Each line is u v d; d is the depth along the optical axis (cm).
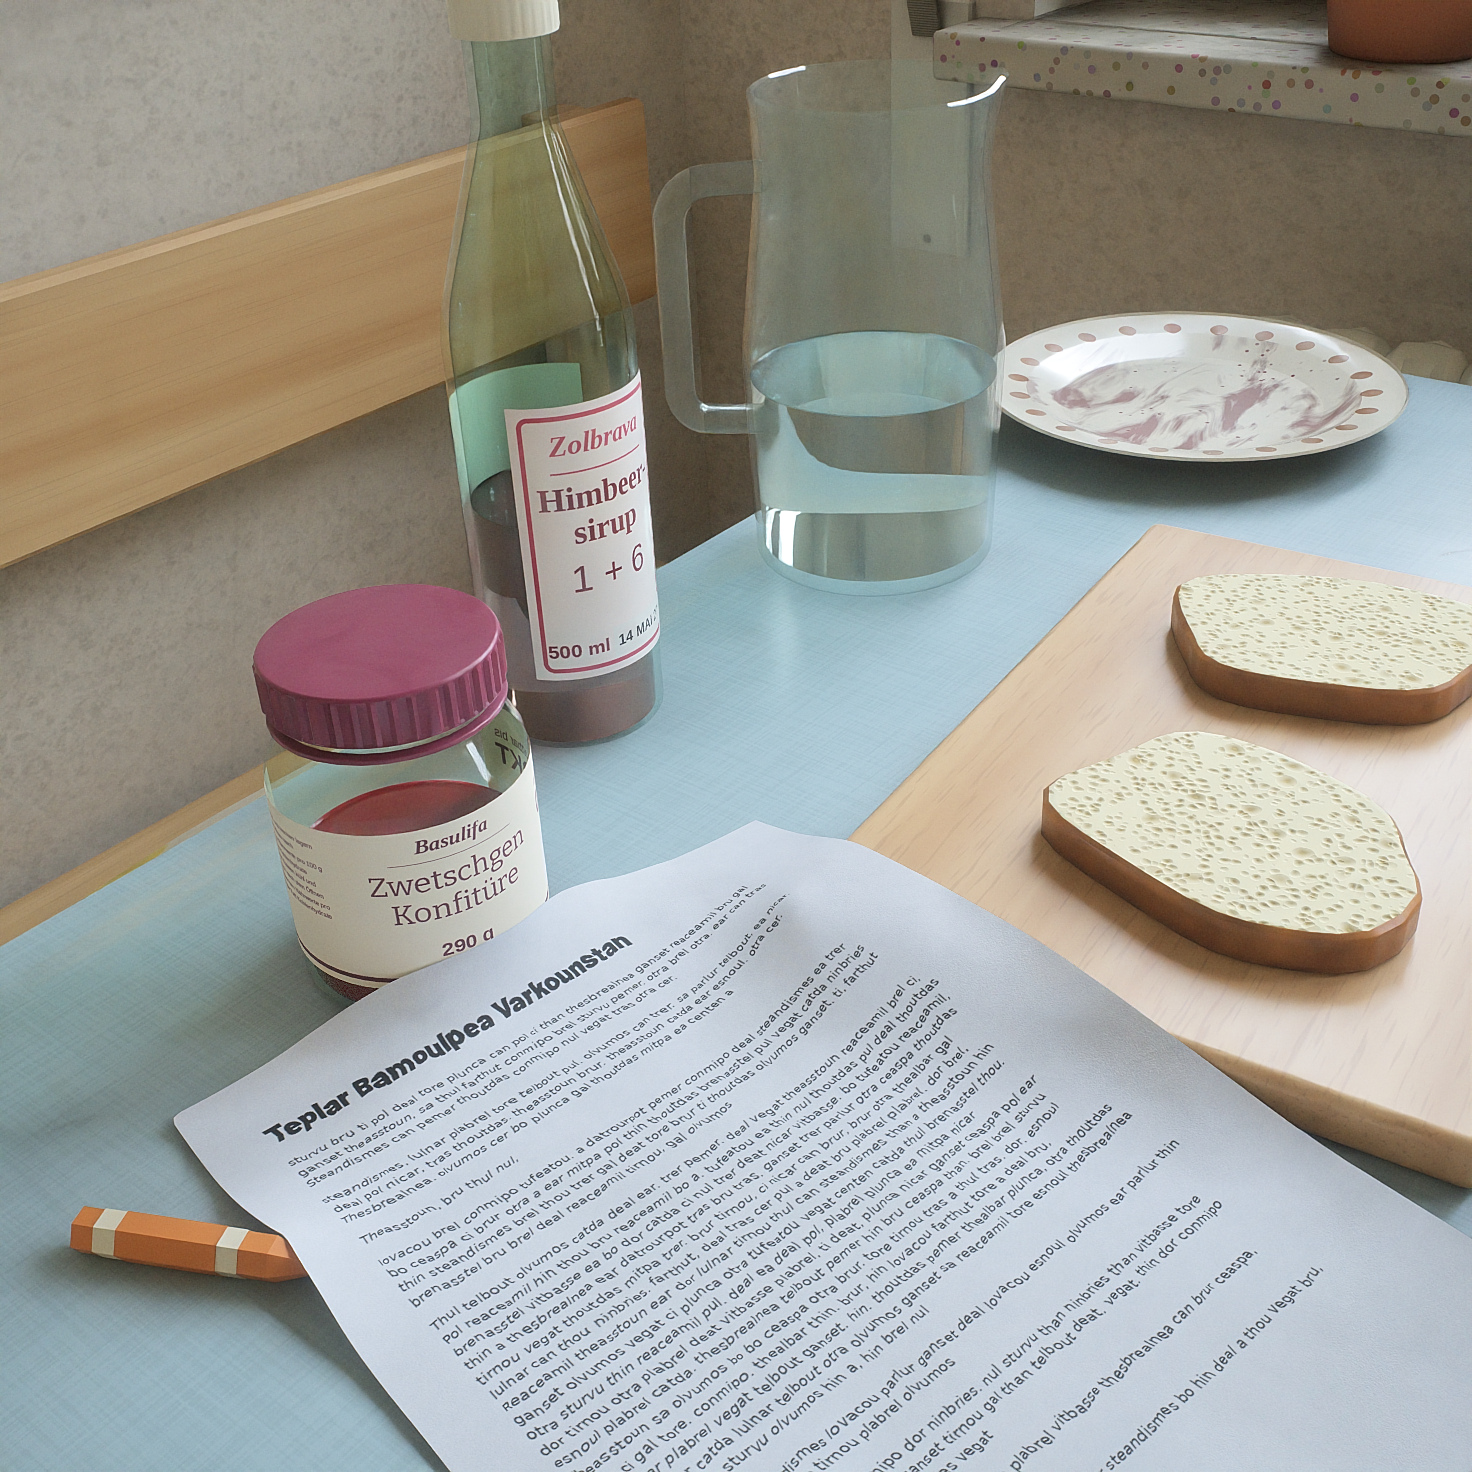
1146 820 52.0
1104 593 67.4
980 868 52.7
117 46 96.3
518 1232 43.3
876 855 53.0
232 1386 39.8
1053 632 64.9
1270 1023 46.3
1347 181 104.9
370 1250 42.6
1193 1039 45.9
